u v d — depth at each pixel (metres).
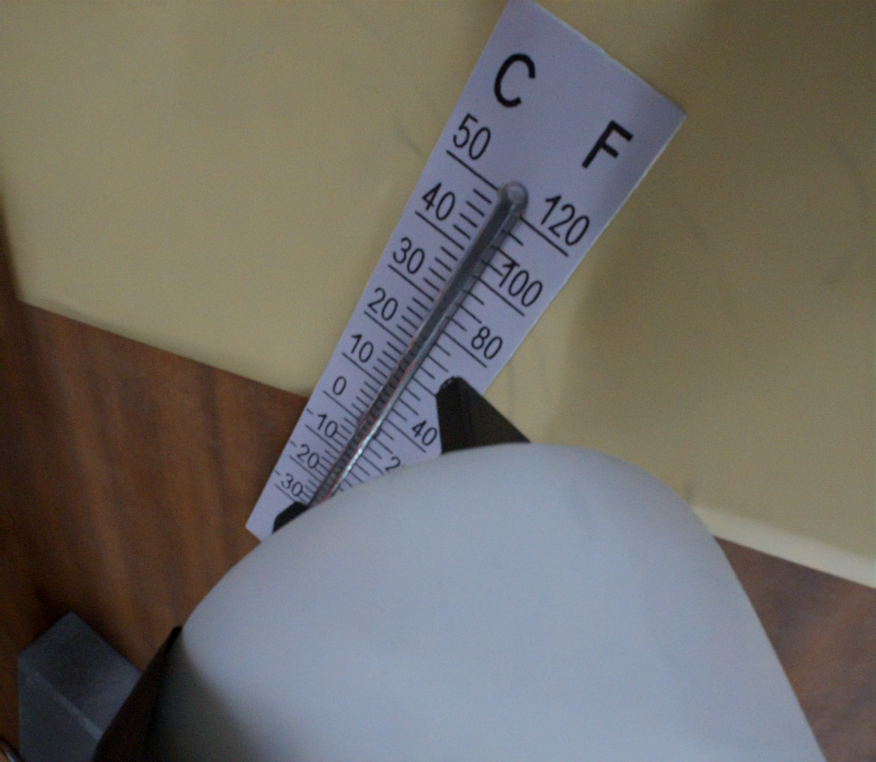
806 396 0.098
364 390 0.134
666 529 0.062
